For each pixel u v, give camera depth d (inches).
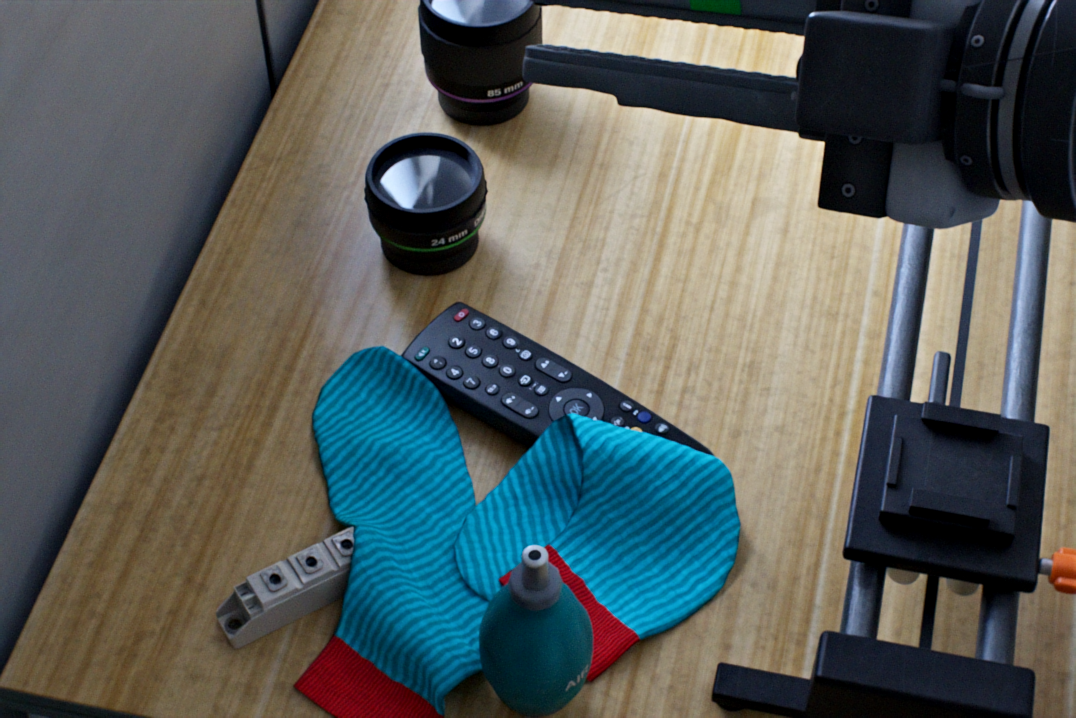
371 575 37.20
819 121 19.64
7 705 37.53
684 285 43.54
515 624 34.09
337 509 39.31
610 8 22.25
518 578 33.78
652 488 38.47
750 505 39.65
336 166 45.98
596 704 36.70
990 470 36.49
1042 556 38.84
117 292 41.15
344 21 49.34
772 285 43.53
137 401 41.41
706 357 42.18
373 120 46.99
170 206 43.41
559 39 48.89
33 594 39.57
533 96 47.54
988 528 35.64
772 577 38.53
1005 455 36.71
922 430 37.10
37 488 38.76
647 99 22.15
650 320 42.87
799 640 37.59
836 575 38.56
